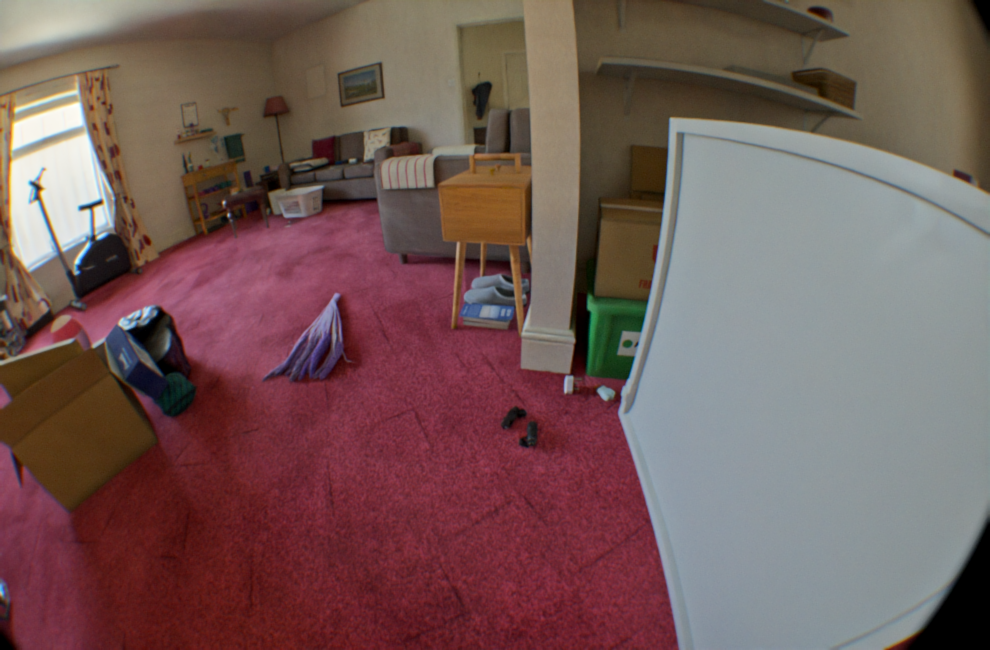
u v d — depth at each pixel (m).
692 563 0.345
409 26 3.297
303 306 1.527
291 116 4.349
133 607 0.211
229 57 3.269
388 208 1.717
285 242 2.553
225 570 0.413
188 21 2.140
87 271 1.722
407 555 0.521
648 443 0.643
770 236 0.301
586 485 0.640
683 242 0.537
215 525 0.513
